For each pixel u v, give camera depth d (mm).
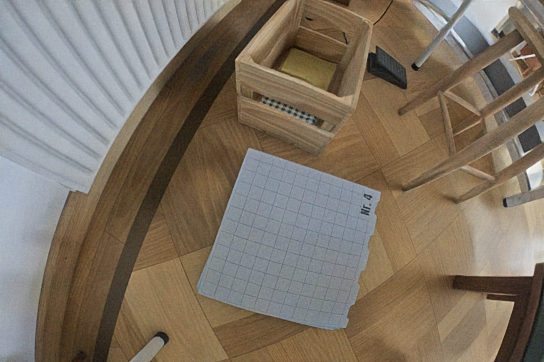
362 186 437
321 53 558
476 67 278
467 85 699
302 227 401
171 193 437
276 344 355
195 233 417
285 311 347
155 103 501
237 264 368
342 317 348
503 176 311
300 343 359
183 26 323
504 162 589
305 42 545
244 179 419
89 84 194
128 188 429
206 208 435
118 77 244
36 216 239
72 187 227
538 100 139
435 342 356
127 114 295
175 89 518
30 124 128
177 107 502
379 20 737
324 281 371
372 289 408
